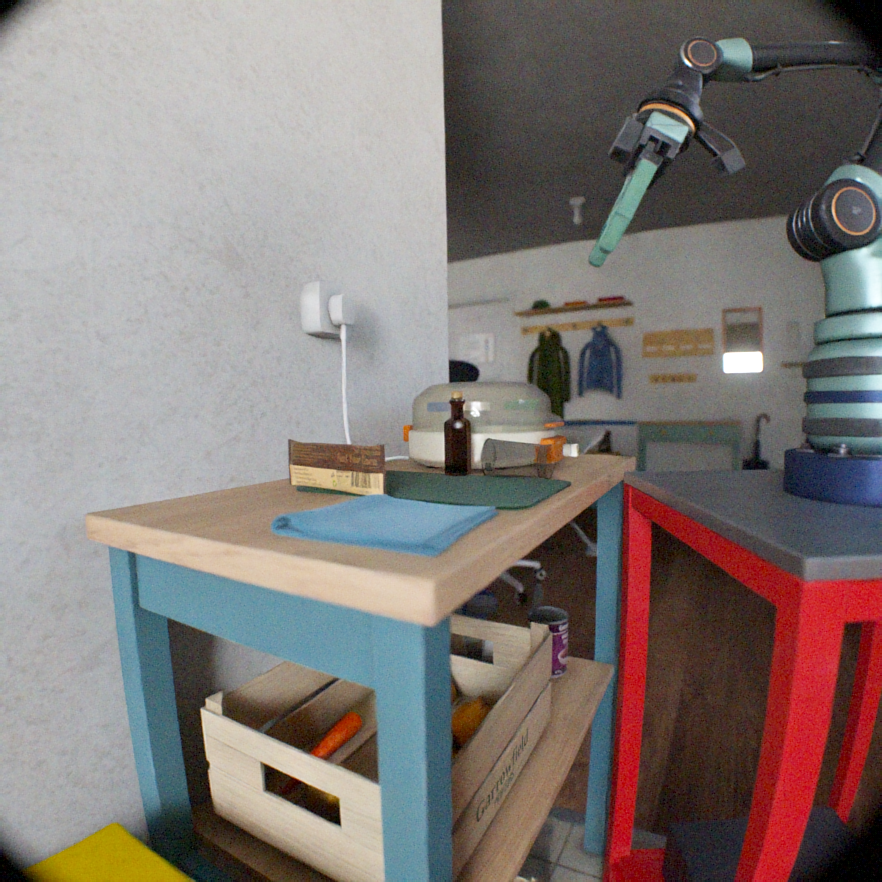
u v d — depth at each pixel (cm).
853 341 47.6
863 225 46.2
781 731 32.6
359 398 92.2
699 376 436.4
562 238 471.0
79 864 39.4
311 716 73.7
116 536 47.8
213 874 51.7
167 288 59.7
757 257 406.5
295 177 77.4
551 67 219.7
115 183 53.3
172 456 60.8
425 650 33.4
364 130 92.1
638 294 457.5
